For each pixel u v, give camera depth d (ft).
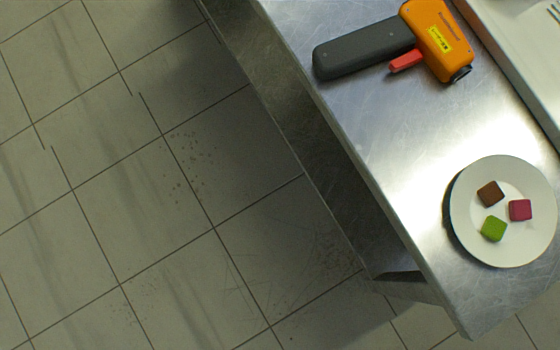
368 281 4.079
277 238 4.603
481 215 1.806
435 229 1.818
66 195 4.741
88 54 5.014
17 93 4.962
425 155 1.872
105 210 4.702
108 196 4.727
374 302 4.466
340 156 4.059
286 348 4.414
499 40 1.847
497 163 1.806
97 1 5.128
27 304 4.553
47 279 4.593
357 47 1.844
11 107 4.935
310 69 1.950
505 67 1.886
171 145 4.802
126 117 4.871
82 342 4.474
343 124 1.904
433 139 1.882
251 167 4.736
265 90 4.186
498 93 1.909
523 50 1.836
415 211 1.833
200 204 4.685
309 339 4.423
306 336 4.429
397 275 3.167
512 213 1.767
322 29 1.981
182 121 4.844
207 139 4.802
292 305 4.485
